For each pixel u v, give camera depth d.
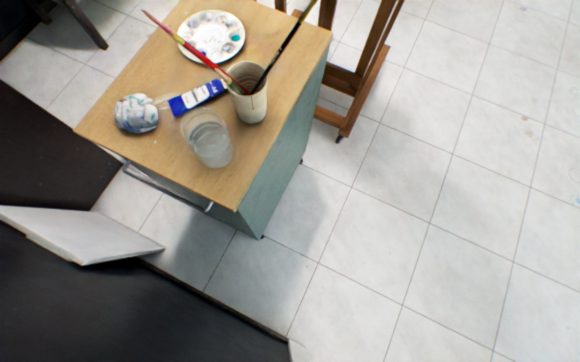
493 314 1.244
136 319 0.655
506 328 1.228
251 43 0.671
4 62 1.591
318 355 1.180
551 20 1.779
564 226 1.373
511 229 1.363
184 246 1.304
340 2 1.786
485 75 1.638
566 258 1.326
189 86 0.631
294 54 0.664
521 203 1.404
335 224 1.353
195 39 0.654
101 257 0.872
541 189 1.429
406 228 1.353
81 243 0.901
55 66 1.591
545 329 1.230
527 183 1.438
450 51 1.686
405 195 1.403
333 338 1.201
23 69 1.580
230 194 0.556
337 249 1.315
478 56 1.679
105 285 0.768
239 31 0.664
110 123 0.598
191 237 1.317
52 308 0.520
